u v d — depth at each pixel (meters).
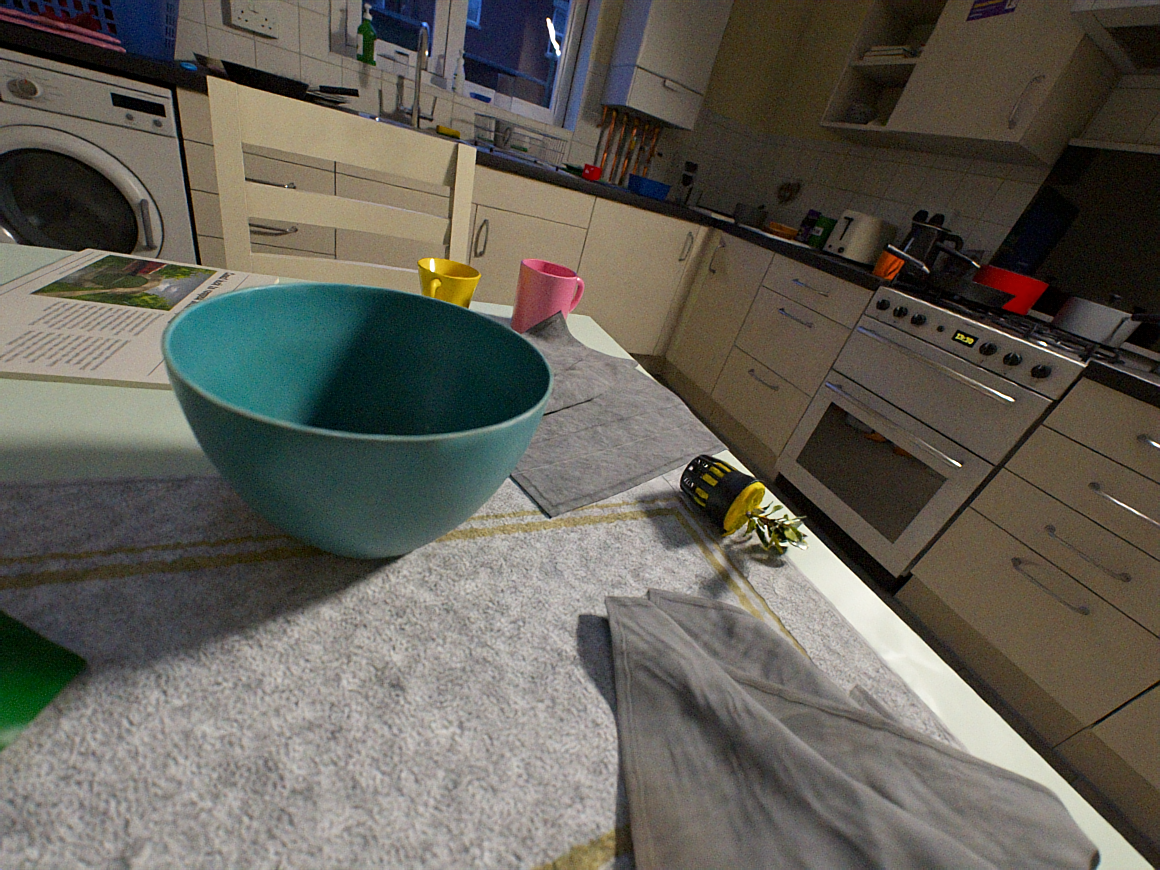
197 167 1.424
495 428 0.199
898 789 0.216
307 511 0.192
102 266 0.483
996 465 1.281
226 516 0.266
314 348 0.298
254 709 0.191
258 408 0.268
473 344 0.327
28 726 0.166
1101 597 1.076
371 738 0.193
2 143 1.212
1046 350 1.160
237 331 0.250
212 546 0.248
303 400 0.297
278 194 0.747
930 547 1.430
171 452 0.301
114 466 0.280
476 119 1.974
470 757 0.197
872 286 1.543
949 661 1.372
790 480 1.842
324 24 1.746
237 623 0.218
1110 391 1.061
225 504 0.273
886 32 1.927
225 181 0.700
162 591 0.221
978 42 1.509
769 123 2.677
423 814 0.177
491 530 0.313
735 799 0.199
